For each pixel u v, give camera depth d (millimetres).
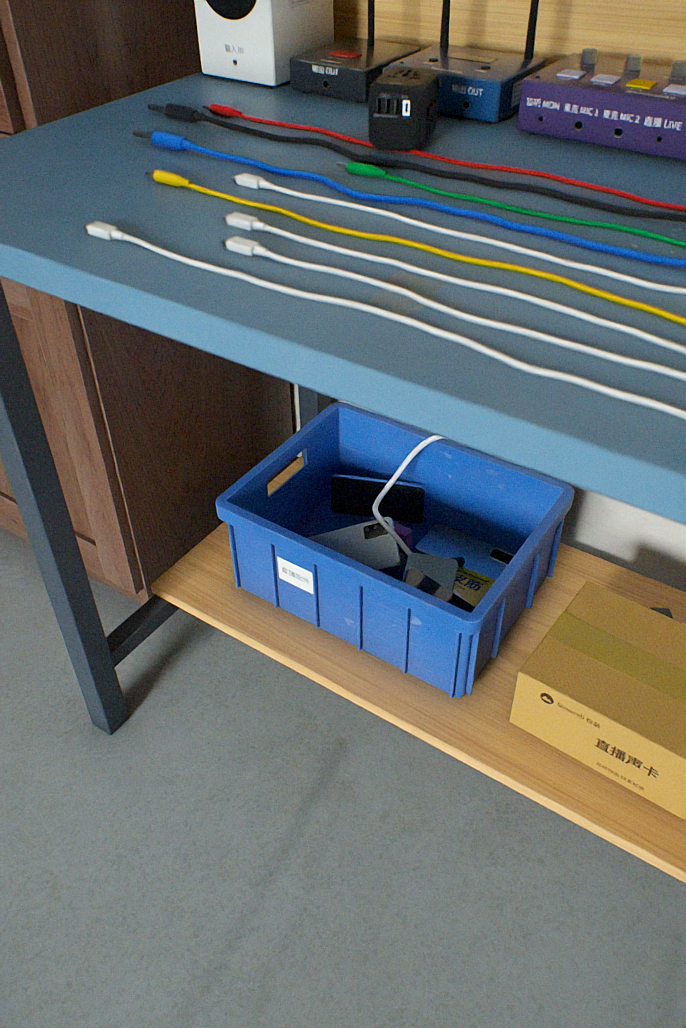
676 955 1016
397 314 559
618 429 459
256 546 1165
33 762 1226
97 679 1180
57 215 694
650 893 1072
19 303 1084
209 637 1401
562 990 988
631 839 958
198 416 1321
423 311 562
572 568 1285
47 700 1309
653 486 440
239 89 967
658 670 1012
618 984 992
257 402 1441
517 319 552
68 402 1149
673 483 433
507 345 527
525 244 640
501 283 591
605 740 984
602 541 1320
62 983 1001
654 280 592
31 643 1396
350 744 1243
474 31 988
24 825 1153
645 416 468
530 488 1192
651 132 764
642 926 1042
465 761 1051
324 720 1275
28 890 1085
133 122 879
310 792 1185
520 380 497
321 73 917
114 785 1197
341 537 1225
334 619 1155
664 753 935
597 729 982
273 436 1522
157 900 1073
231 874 1098
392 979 1000
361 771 1209
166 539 1366
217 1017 971
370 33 953
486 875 1092
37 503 968
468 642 1023
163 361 1208
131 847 1127
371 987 993
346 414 1319
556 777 1018
